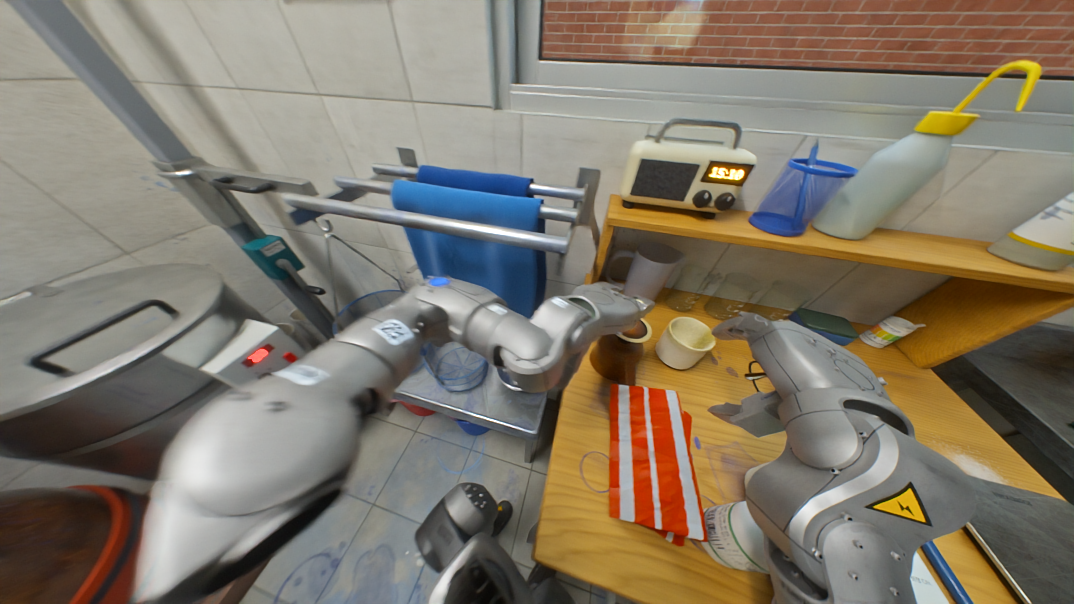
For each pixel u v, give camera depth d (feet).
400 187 1.375
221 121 2.209
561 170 1.736
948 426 1.338
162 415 1.817
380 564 2.837
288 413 0.430
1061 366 1.690
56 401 1.437
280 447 0.396
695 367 1.558
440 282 0.890
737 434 1.273
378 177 1.737
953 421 1.359
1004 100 1.196
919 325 1.528
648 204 1.614
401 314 0.747
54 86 2.045
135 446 1.817
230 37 1.717
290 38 1.623
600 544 0.960
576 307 0.759
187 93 2.106
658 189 1.405
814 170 1.148
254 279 3.581
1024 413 1.470
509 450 3.727
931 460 0.413
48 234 2.148
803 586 0.488
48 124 2.054
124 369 1.584
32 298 1.923
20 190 2.007
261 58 1.756
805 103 1.282
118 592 1.864
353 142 2.009
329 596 2.656
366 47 1.547
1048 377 1.628
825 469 0.473
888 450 0.419
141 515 2.107
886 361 1.639
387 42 1.502
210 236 3.072
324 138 2.053
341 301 3.928
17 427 1.419
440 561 1.237
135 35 1.883
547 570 2.779
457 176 1.562
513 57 1.517
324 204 1.215
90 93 2.190
